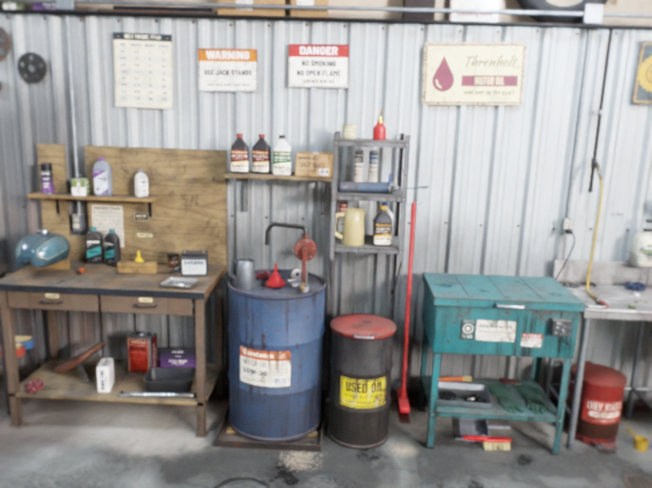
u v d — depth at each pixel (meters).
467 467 3.194
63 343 3.982
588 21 3.345
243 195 3.638
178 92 3.589
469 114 3.550
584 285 3.634
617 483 3.094
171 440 3.365
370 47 3.489
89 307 3.251
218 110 3.605
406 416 3.413
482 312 3.161
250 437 3.354
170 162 3.632
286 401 3.298
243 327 3.248
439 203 3.673
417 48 3.479
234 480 3.017
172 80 3.546
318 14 3.475
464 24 3.371
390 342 3.286
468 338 3.195
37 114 3.656
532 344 3.188
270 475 3.068
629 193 3.609
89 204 3.710
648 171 3.552
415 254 3.733
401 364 3.916
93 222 3.734
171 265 3.669
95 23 3.520
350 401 3.285
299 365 3.284
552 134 3.555
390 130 3.574
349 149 3.597
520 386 3.650
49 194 3.584
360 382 3.247
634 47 3.429
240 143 3.383
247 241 3.778
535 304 3.125
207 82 3.539
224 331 3.917
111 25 3.522
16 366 3.398
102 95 3.615
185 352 3.774
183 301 3.220
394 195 3.280
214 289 3.721
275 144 3.390
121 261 3.509
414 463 3.216
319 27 3.463
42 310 3.926
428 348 3.884
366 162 3.637
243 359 3.288
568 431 3.382
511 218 3.675
